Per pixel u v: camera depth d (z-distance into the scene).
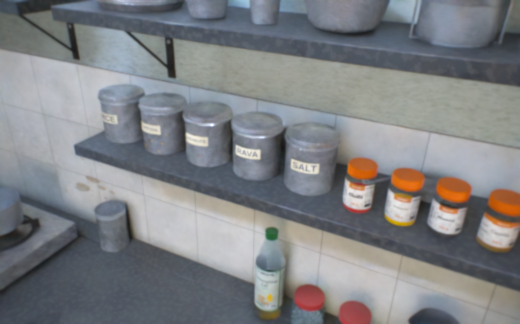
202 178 0.951
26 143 1.588
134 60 1.199
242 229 1.264
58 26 1.280
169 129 1.020
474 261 0.727
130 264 1.404
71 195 1.593
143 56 1.179
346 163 1.018
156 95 1.057
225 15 0.883
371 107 0.943
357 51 0.668
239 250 1.305
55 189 1.624
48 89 1.407
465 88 0.842
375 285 1.124
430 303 1.070
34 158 1.604
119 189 1.451
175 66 1.143
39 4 1.022
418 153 0.929
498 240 0.732
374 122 0.946
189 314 1.226
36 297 1.275
